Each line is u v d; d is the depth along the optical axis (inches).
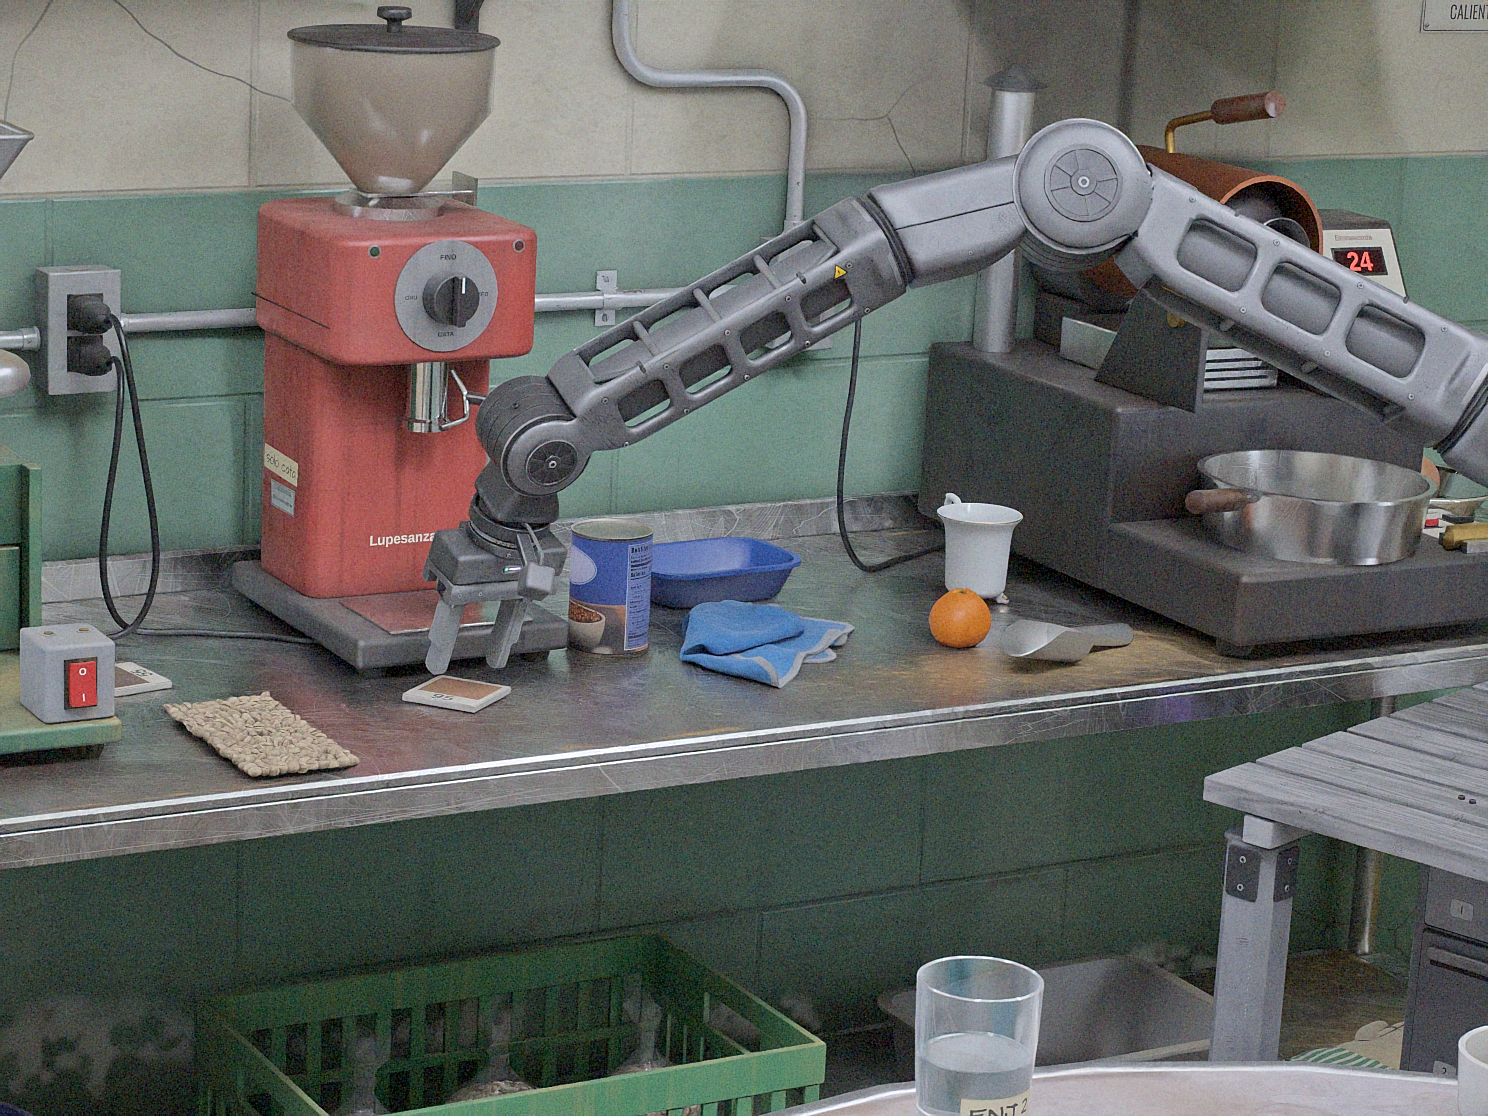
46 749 112.77
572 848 147.00
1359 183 159.33
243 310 133.45
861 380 148.60
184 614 131.45
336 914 142.21
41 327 129.48
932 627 132.21
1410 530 134.14
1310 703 132.86
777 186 144.35
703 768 120.05
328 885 141.71
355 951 143.04
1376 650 135.04
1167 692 129.30
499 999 146.98
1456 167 161.93
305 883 141.18
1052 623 136.49
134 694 121.29
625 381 116.44
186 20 130.19
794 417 147.39
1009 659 131.22
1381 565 133.93
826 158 145.19
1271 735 164.48
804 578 141.24
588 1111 127.27
